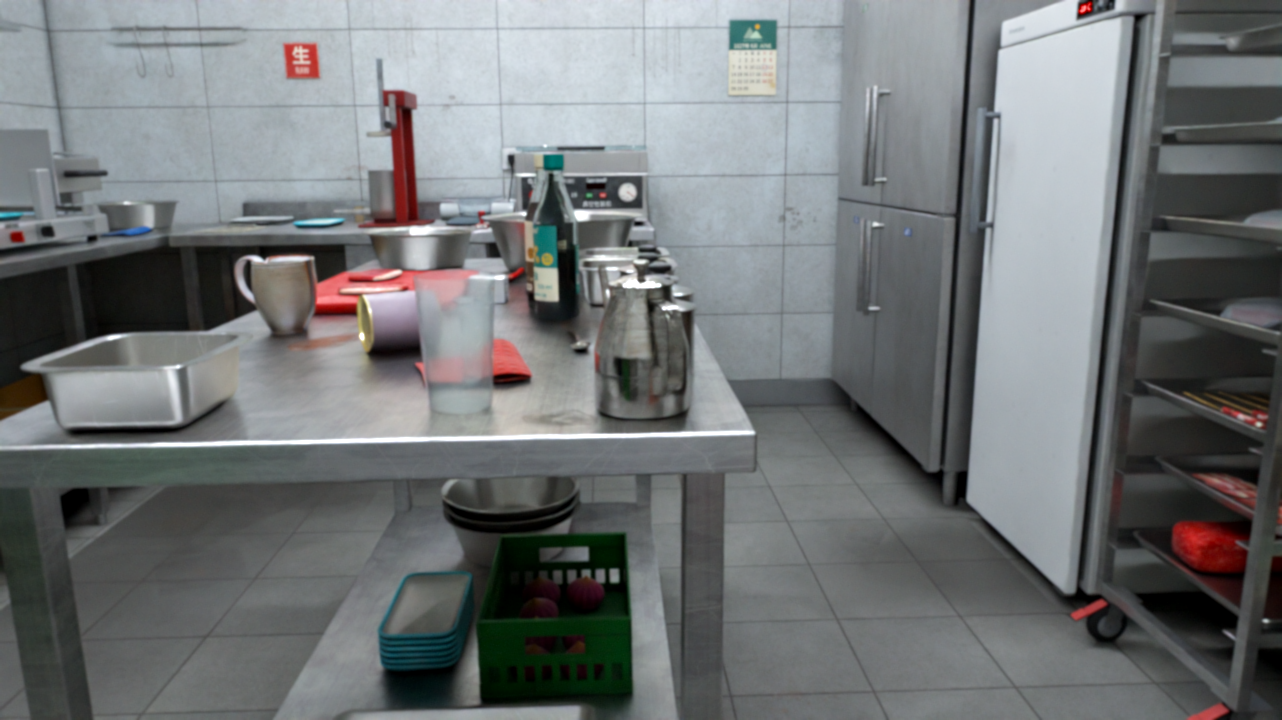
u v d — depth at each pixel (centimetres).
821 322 395.6
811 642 205.3
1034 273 227.5
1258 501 153.3
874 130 310.0
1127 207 196.5
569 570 198.0
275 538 265.2
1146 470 195.2
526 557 184.0
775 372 399.6
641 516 227.6
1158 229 185.8
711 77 372.0
